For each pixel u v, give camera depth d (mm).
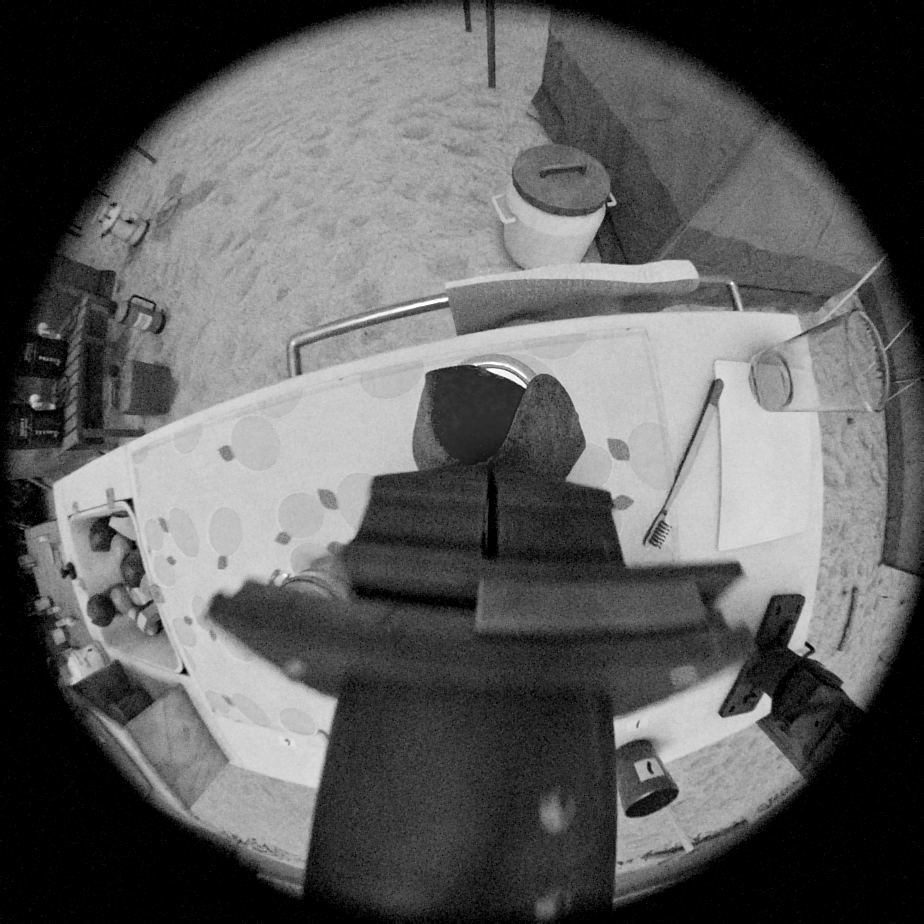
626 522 291
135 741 199
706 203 469
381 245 1074
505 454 151
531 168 671
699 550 289
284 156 1067
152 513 324
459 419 199
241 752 346
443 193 1048
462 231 1055
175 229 1121
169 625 336
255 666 326
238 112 1057
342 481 304
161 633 444
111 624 395
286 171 1072
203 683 337
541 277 288
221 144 1077
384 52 987
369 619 51
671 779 225
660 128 445
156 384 1056
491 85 968
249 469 310
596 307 331
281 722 330
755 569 286
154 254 1136
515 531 64
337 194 1069
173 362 1151
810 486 272
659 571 52
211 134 1075
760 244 543
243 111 1055
